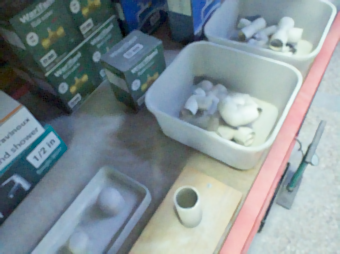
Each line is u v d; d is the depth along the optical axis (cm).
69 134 54.7
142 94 53.6
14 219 45.5
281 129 48.9
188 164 47.2
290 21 55.0
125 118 55.2
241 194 39.8
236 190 40.3
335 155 177.2
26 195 47.5
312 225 154.5
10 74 83.7
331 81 213.4
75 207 43.7
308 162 118.6
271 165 45.1
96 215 43.8
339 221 153.9
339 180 167.4
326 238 149.7
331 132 187.3
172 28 64.6
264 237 154.2
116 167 48.8
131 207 43.8
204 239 36.9
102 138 53.0
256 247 151.7
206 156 47.7
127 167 48.5
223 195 40.1
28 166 45.7
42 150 47.1
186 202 38.1
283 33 53.0
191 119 49.3
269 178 43.8
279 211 161.3
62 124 56.5
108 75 52.3
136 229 41.9
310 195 164.4
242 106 44.4
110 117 55.9
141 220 42.6
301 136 188.6
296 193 166.2
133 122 54.3
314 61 57.5
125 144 51.5
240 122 43.4
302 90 53.4
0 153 41.0
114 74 50.1
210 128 46.6
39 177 48.7
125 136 52.6
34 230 44.0
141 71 50.1
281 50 55.4
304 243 149.7
